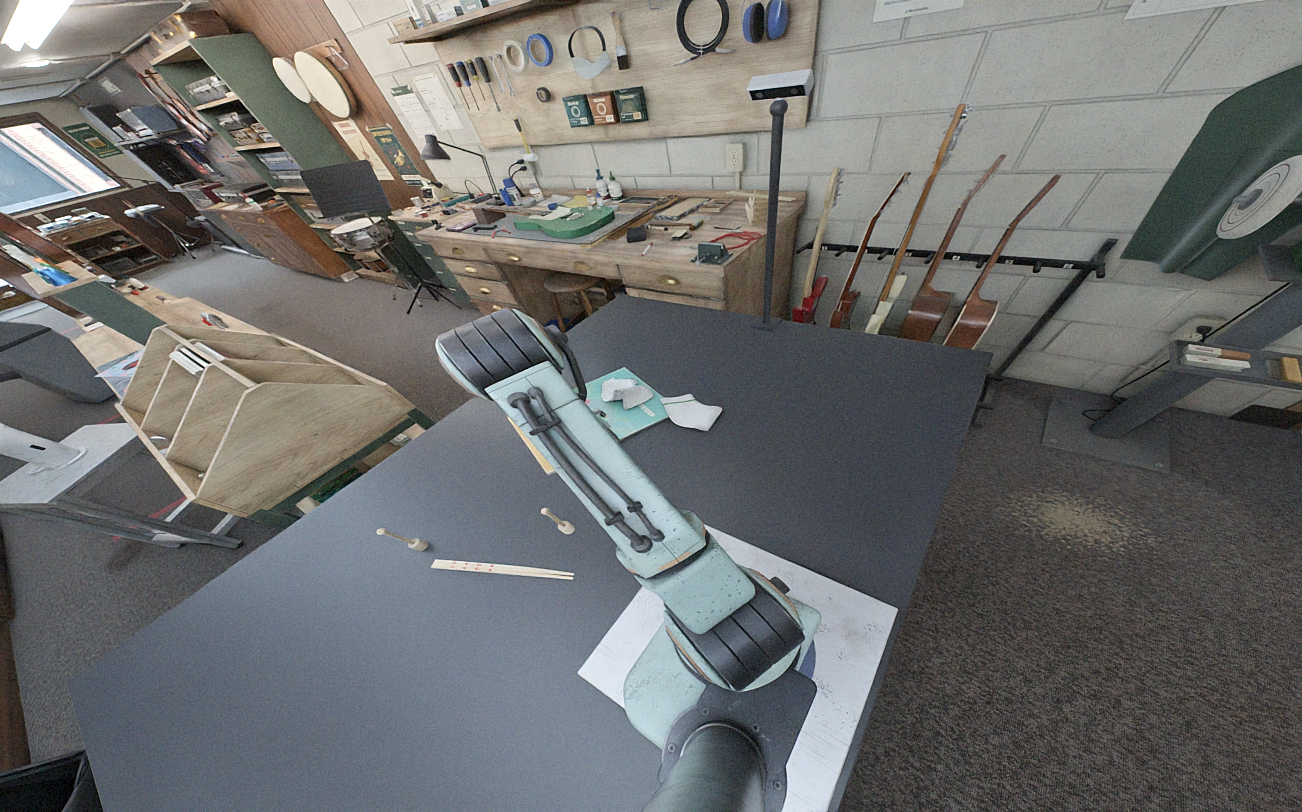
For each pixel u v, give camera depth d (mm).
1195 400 1527
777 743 306
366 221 3029
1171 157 1072
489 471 810
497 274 2132
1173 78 972
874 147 1378
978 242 1453
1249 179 984
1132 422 1422
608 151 1893
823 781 407
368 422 1121
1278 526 1228
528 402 251
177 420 1197
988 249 1456
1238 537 1223
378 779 475
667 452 776
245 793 485
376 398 1110
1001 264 1474
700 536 258
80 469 1392
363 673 564
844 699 452
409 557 691
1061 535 1304
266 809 470
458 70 1859
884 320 1622
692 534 255
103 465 1413
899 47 1153
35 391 3337
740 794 169
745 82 1379
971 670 1088
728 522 648
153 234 5999
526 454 829
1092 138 1113
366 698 541
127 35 2816
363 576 678
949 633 1156
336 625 622
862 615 510
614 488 249
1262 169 960
